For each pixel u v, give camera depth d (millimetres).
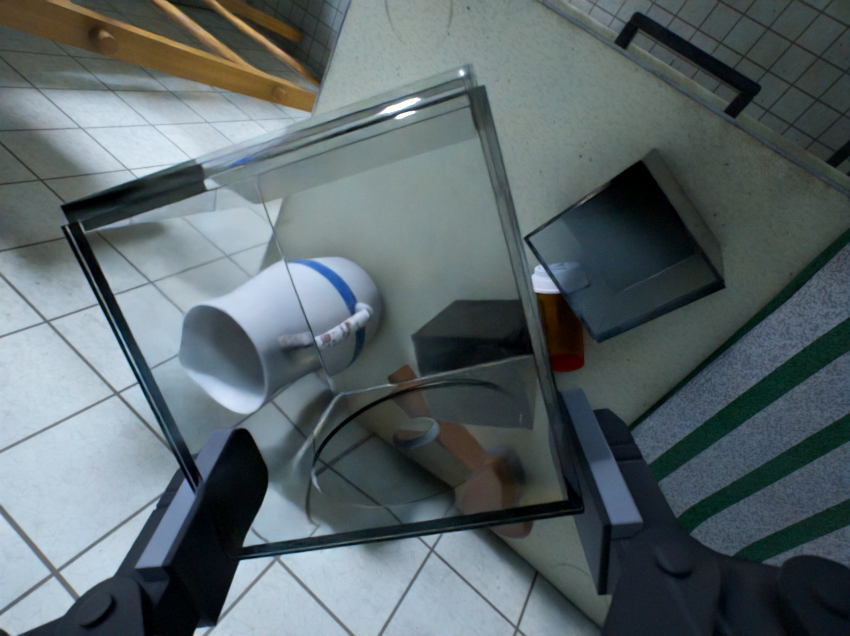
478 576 458
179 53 456
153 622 77
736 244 287
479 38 314
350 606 388
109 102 745
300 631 359
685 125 276
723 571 70
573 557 454
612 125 295
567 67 295
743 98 325
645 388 351
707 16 854
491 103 327
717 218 286
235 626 343
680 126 278
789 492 309
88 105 714
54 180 574
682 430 328
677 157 284
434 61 335
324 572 397
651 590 65
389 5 336
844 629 58
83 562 330
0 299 437
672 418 331
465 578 450
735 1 828
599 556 80
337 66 376
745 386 296
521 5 294
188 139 772
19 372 400
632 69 278
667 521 78
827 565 64
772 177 265
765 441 303
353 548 423
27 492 344
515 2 295
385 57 352
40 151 598
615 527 75
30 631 78
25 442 366
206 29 1157
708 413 314
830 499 298
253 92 564
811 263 268
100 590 77
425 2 322
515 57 308
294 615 365
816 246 268
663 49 903
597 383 370
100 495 363
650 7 889
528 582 478
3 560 314
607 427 98
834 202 257
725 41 855
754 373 291
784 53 823
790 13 801
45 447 369
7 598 302
